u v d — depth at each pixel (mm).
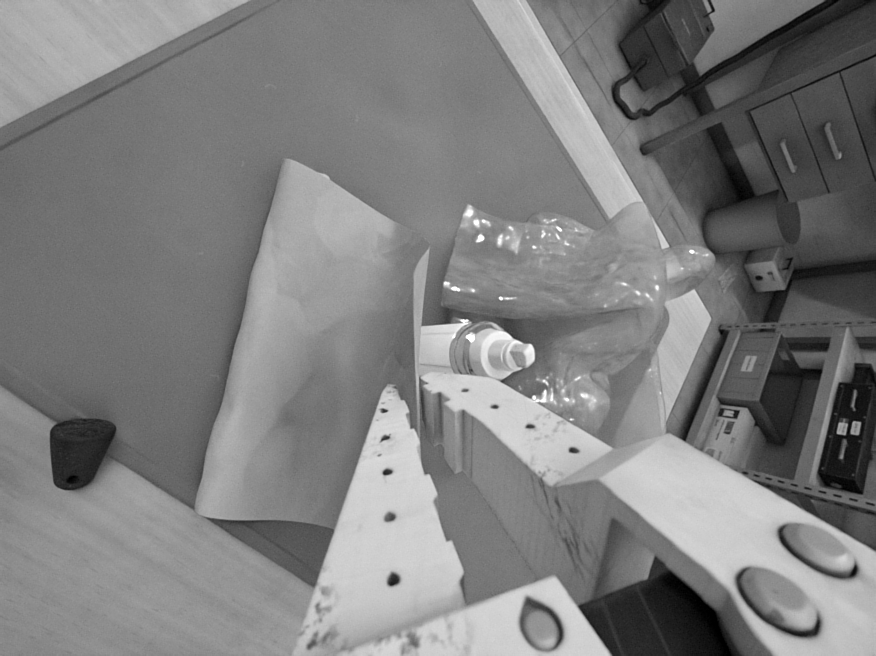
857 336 2009
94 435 133
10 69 140
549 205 273
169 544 156
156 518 154
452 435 89
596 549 55
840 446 1447
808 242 2316
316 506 182
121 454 148
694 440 1780
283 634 174
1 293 134
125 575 148
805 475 1417
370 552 54
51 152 143
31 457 137
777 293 2505
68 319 143
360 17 208
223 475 150
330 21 200
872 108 1296
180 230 162
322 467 183
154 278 156
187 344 161
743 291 2312
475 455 87
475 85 245
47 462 139
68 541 141
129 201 154
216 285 167
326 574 51
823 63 1290
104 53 154
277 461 167
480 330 125
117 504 148
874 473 1589
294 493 175
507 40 264
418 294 98
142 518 152
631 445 65
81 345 144
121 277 151
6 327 135
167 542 155
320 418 183
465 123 240
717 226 2041
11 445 135
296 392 171
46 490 139
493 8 259
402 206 215
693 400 1970
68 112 146
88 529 144
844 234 2177
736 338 2027
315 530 182
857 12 1497
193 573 159
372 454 74
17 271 137
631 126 1836
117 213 152
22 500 136
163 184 160
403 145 217
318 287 175
